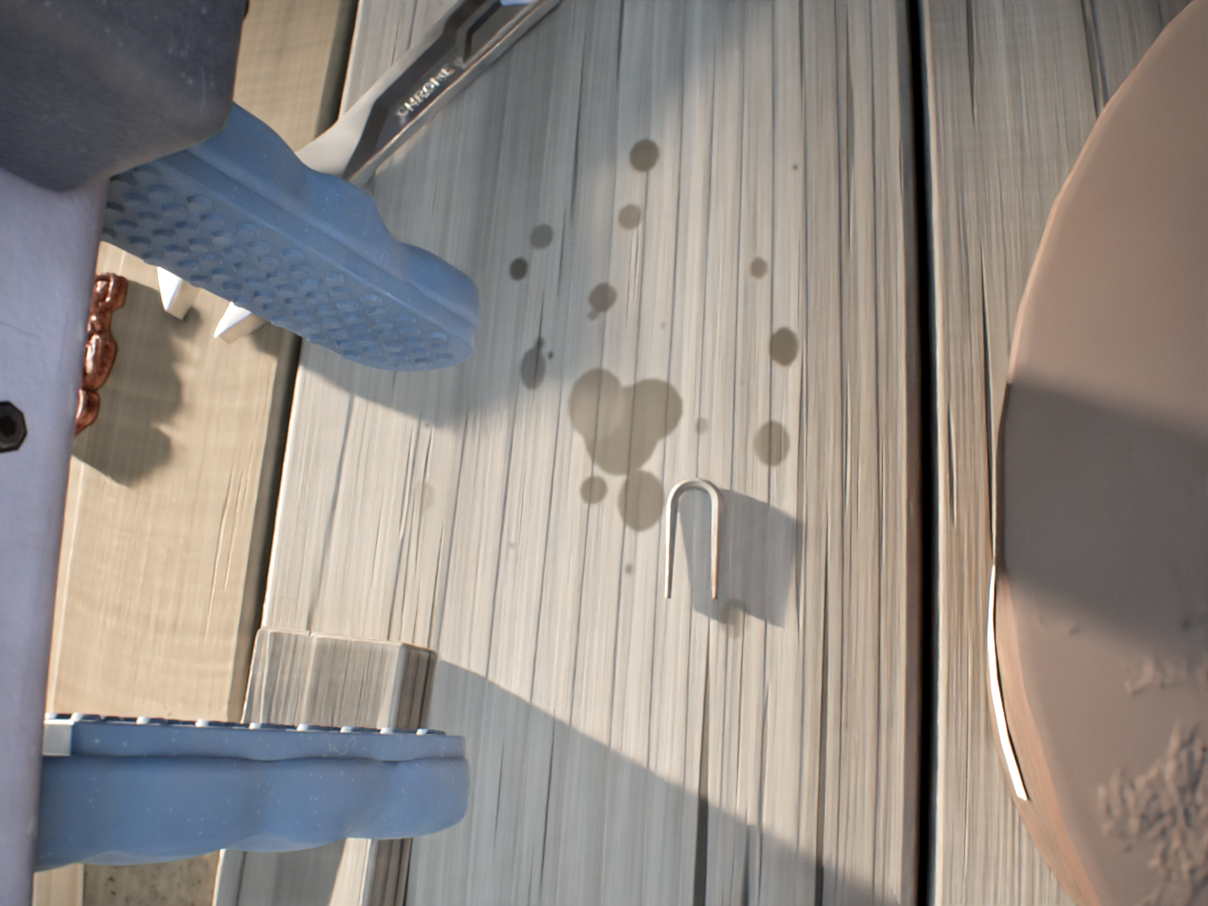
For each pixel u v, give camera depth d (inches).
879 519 10.71
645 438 11.67
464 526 12.09
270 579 12.72
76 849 3.85
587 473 11.81
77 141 3.28
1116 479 3.99
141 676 12.89
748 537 11.07
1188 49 4.33
